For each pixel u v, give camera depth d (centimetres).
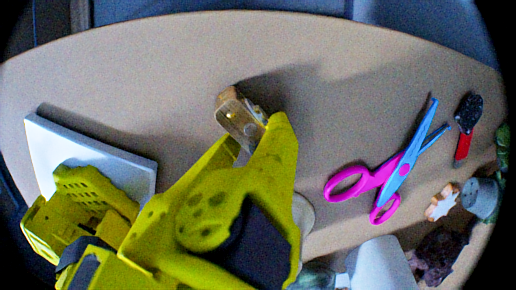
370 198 19.3
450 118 15.3
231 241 5.7
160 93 14.6
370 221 19.7
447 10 30.4
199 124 15.7
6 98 13.9
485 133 16.0
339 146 16.5
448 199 19.1
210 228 5.7
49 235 11.5
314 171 17.6
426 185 19.0
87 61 13.2
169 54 13.4
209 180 7.6
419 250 24.4
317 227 21.0
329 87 14.4
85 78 13.8
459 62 12.7
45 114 15.0
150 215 7.6
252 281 6.0
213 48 13.3
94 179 14.8
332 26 12.5
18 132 15.9
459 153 16.2
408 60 13.2
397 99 14.7
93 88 14.2
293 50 13.3
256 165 9.2
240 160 17.1
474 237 22.3
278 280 6.7
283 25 12.6
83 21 78.8
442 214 20.4
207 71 14.0
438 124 15.6
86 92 14.3
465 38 27.2
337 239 22.2
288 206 8.7
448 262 20.5
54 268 244.8
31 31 54.2
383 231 22.1
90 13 83.3
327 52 13.3
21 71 12.8
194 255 6.2
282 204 8.3
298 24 12.5
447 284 25.1
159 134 16.1
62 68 13.2
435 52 12.7
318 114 15.3
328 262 24.6
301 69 13.9
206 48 13.3
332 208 19.7
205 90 14.6
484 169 18.7
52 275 273.9
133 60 13.4
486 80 13.1
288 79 14.2
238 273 5.6
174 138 16.2
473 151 17.1
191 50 13.3
